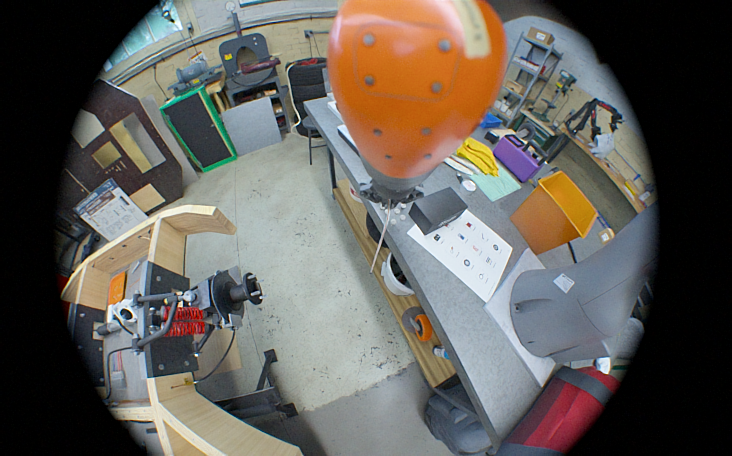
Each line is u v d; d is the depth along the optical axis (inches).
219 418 14.05
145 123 36.45
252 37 46.97
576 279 8.16
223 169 73.52
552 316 9.25
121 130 36.28
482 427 18.32
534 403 8.91
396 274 42.26
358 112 3.69
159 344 15.00
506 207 20.29
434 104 2.88
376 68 2.52
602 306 5.76
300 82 60.97
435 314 13.99
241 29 45.67
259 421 29.44
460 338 12.79
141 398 13.34
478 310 13.93
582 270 7.94
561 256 16.63
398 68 2.41
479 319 13.52
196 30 36.46
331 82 3.51
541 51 46.57
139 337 12.58
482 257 16.57
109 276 22.93
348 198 55.26
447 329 13.23
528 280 12.99
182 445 9.13
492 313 13.18
